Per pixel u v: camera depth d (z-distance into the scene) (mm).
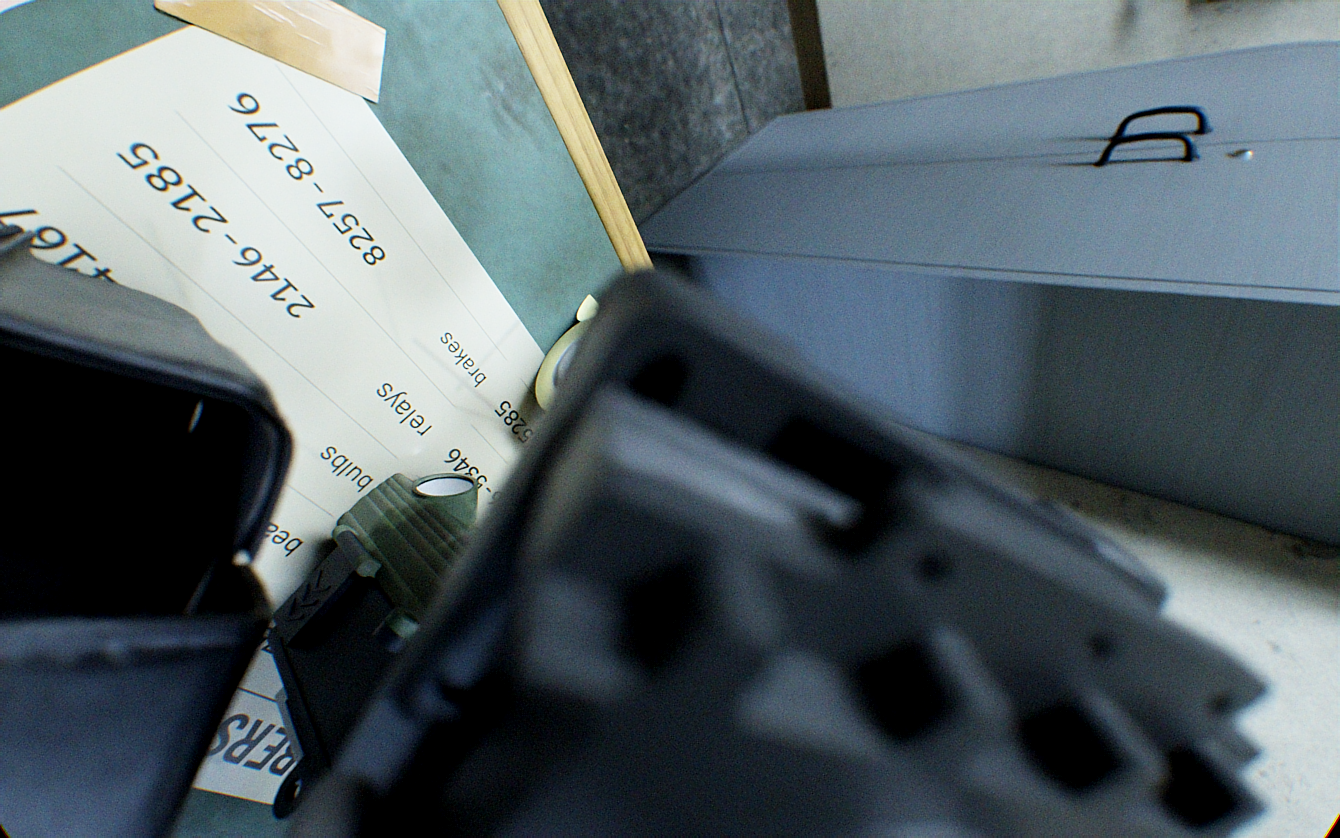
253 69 165
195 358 83
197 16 154
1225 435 734
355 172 189
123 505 130
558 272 258
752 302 1185
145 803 69
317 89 177
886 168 1176
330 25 175
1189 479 811
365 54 183
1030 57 1409
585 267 268
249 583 84
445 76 203
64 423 154
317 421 200
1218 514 821
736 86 1623
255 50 164
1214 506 816
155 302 144
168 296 164
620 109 1348
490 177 224
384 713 62
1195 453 777
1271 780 614
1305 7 1071
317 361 195
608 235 275
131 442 153
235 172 168
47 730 61
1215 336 660
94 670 63
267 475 76
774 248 1090
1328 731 624
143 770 68
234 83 163
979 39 1451
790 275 1053
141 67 149
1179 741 52
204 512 90
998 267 804
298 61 171
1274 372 648
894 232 976
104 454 158
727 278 1183
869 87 1714
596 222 266
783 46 1722
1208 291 639
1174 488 837
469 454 248
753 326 51
